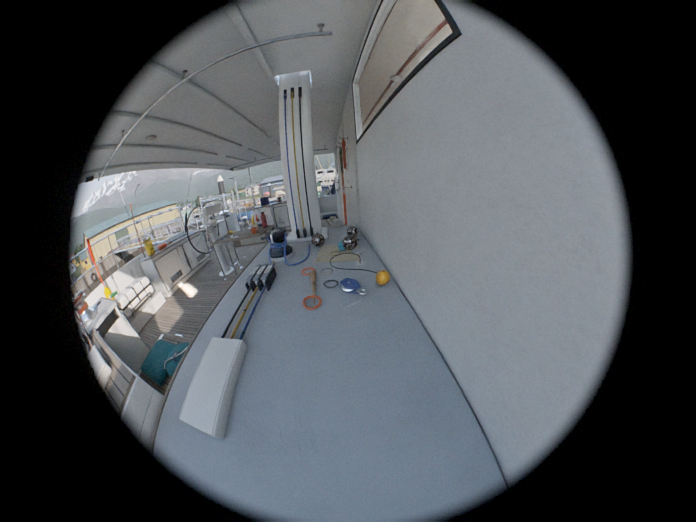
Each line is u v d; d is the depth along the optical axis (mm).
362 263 882
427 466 99
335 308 573
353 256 968
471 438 122
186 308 1529
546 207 95
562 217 73
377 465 124
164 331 1040
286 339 442
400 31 342
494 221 193
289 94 781
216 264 2900
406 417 219
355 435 194
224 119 991
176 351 408
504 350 162
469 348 254
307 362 371
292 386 302
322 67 647
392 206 640
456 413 193
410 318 497
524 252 142
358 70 647
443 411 209
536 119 57
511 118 94
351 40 373
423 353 368
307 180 1143
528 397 76
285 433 186
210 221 2047
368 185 969
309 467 118
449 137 240
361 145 968
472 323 255
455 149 237
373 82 1194
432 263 406
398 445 161
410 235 520
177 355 388
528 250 134
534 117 58
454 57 103
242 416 198
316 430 203
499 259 192
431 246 402
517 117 83
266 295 652
